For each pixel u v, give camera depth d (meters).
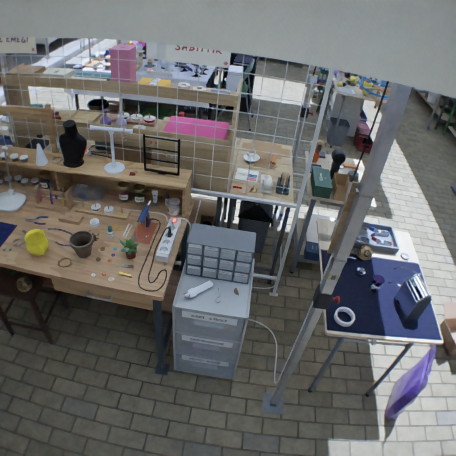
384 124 0.878
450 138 5.302
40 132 2.048
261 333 2.324
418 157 4.572
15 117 1.997
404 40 0.293
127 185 1.967
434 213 3.598
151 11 0.310
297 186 3.682
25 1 0.311
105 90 1.848
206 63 1.636
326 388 2.050
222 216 2.942
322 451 1.745
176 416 1.840
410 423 1.877
